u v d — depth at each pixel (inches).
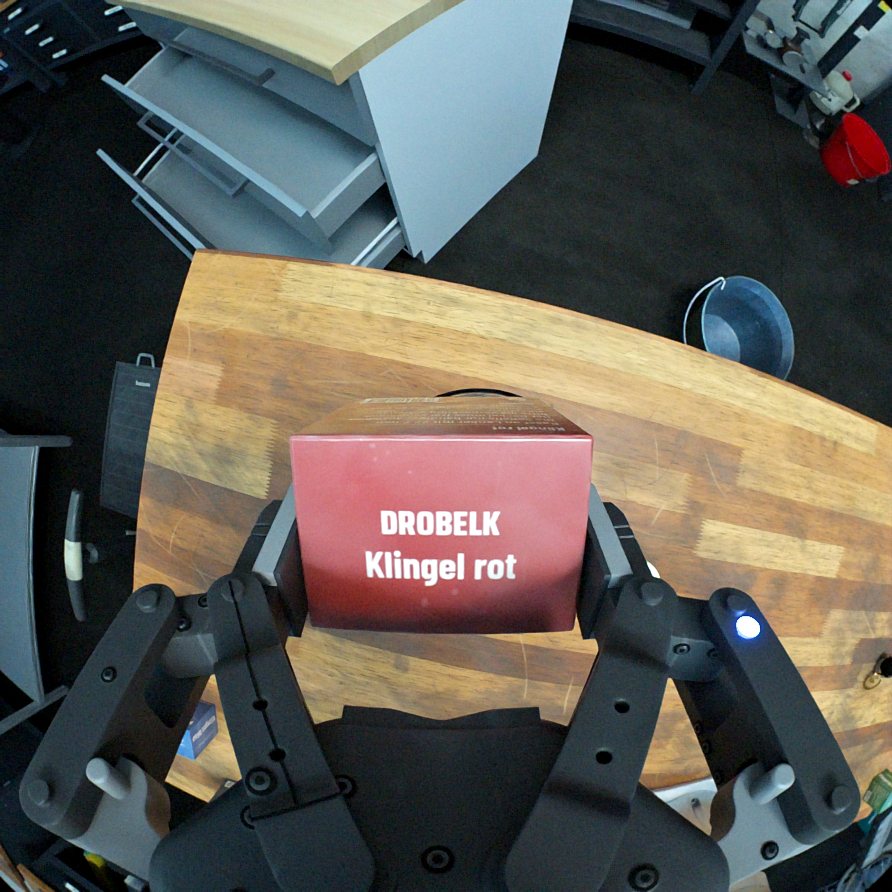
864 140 40.34
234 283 18.24
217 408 18.25
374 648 17.87
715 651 2.94
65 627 54.08
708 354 17.16
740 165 48.68
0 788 29.58
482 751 2.23
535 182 50.33
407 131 26.74
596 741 2.03
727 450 17.11
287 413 18.07
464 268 50.77
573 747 2.01
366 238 44.26
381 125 24.10
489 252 50.62
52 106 55.47
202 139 26.24
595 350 17.44
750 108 48.37
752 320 44.68
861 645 16.44
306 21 17.00
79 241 54.05
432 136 29.62
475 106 30.15
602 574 3.54
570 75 50.02
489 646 17.62
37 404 54.32
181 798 53.08
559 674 17.46
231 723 2.08
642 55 49.36
